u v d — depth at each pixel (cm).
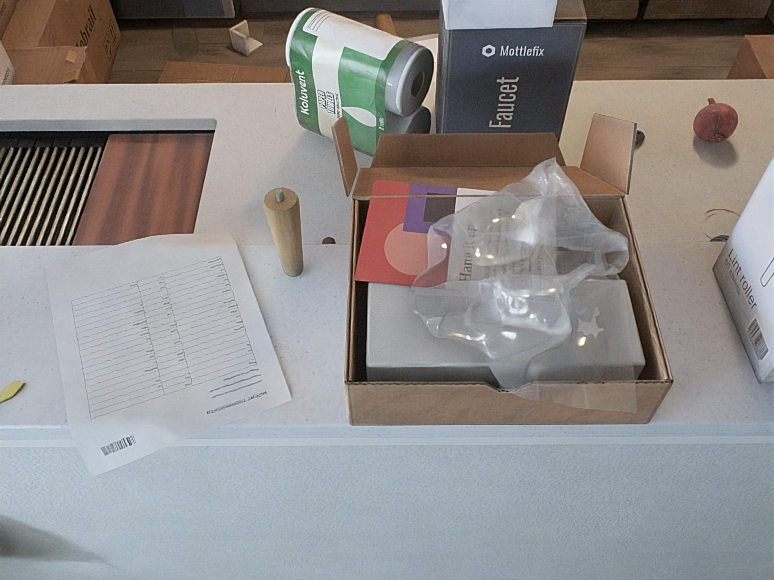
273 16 318.2
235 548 116.1
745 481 94.4
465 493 97.6
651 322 69.9
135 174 135.6
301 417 73.5
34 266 85.4
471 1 95.3
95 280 84.0
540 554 118.9
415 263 74.3
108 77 292.4
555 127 114.7
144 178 134.9
